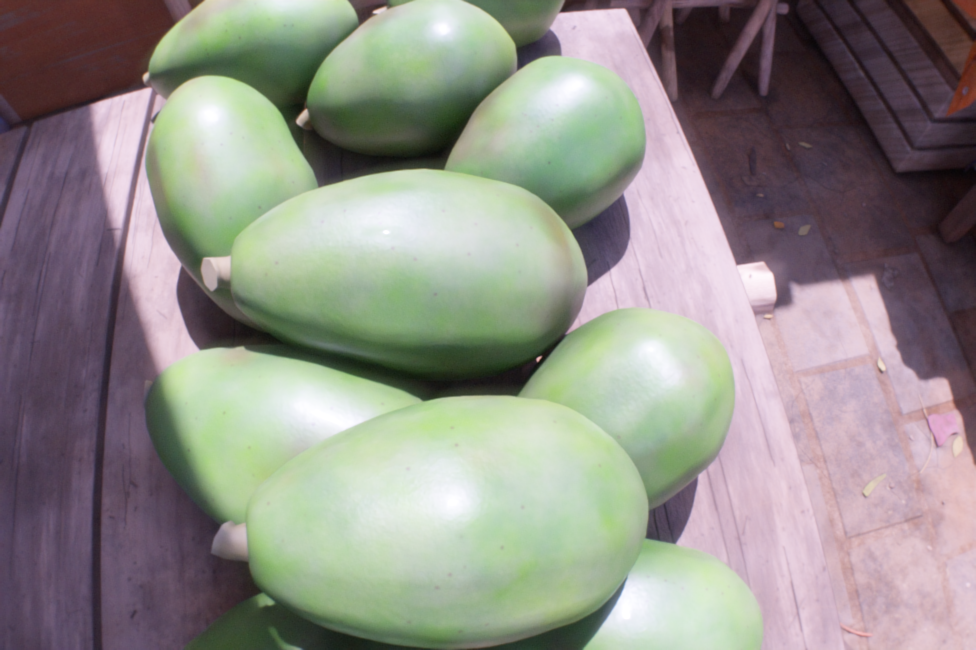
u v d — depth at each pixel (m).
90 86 1.913
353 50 0.462
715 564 0.316
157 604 0.391
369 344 0.331
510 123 0.420
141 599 0.393
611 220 0.510
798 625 0.364
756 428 0.427
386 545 0.222
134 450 0.443
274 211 0.338
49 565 0.404
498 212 0.347
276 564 0.228
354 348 0.335
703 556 0.328
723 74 1.699
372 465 0.240
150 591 0.395
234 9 0.475
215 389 0.334
